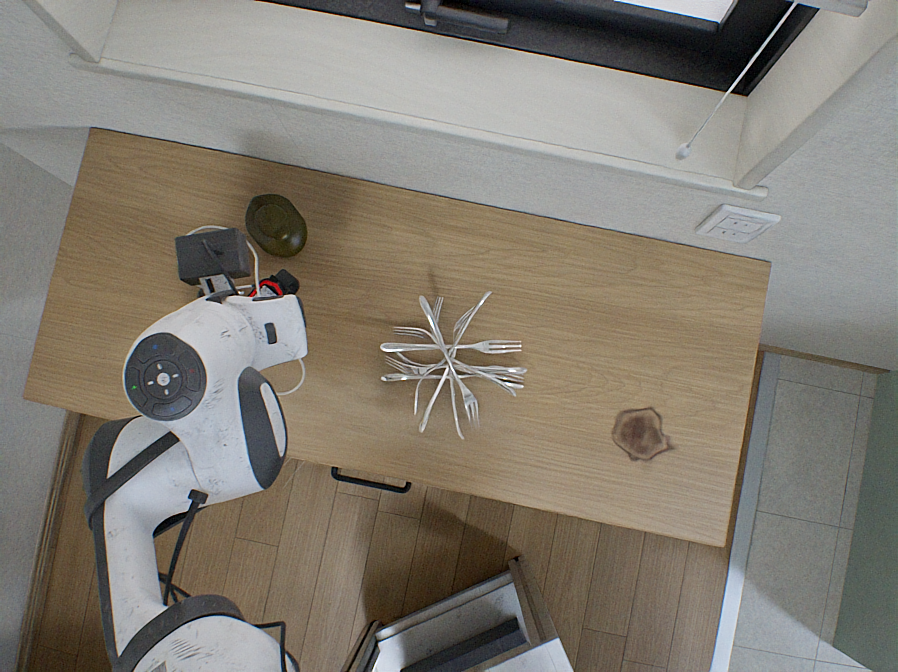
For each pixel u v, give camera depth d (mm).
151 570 689
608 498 1104
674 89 869
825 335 1575
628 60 868
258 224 1061
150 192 1144
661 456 1110
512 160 942
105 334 1124
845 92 606
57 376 1118
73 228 1139
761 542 1826
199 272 830
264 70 869
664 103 867
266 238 1096
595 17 841
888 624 1586
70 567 1815
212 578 1814
